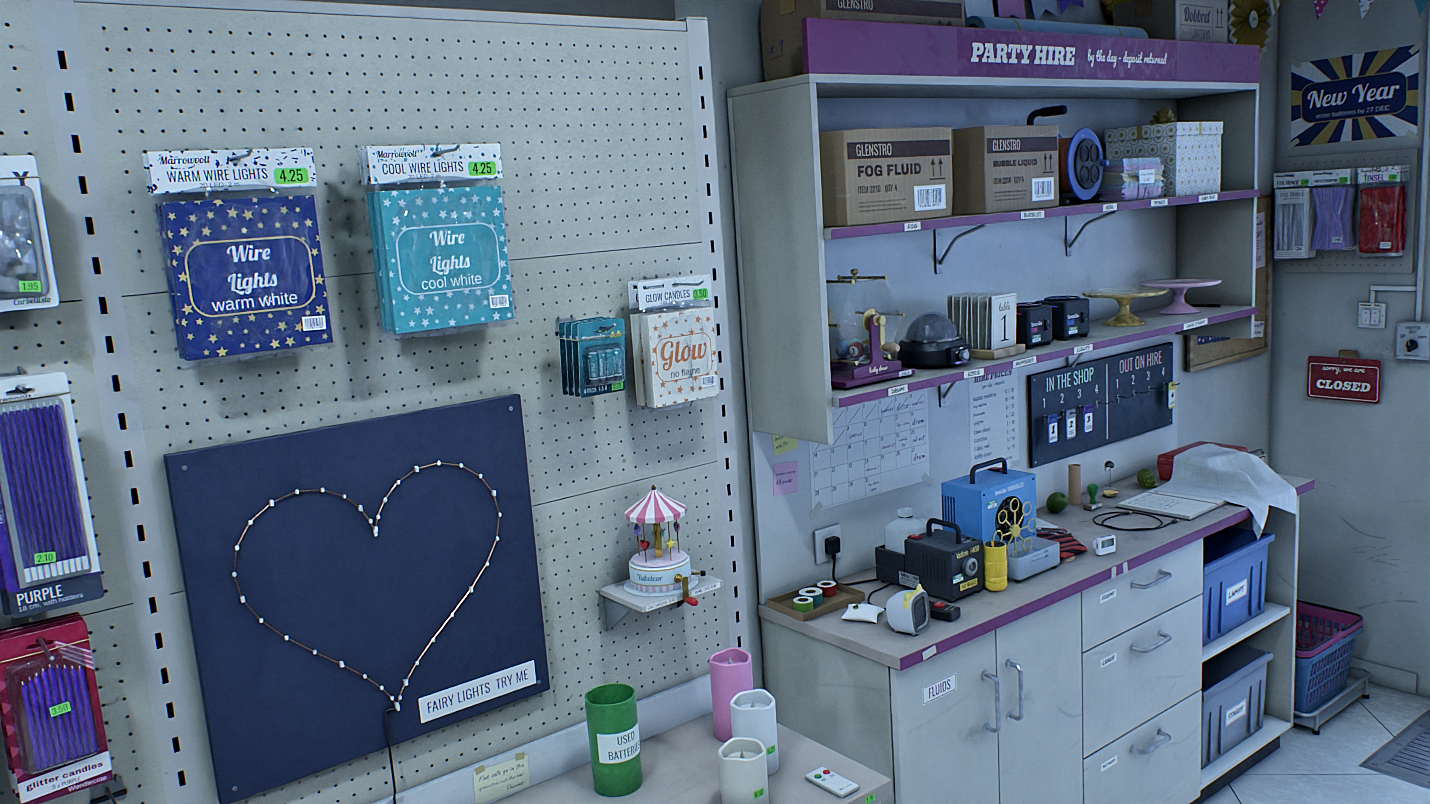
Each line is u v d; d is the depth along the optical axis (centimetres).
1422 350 363.3
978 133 256.9
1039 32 264.3
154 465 146.7
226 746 154.1
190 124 145.3
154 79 142.2
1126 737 288.4
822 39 222.8
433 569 170.4
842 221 233.9
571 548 187.7
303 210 147.5
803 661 253.7
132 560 146.2
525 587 180.7
